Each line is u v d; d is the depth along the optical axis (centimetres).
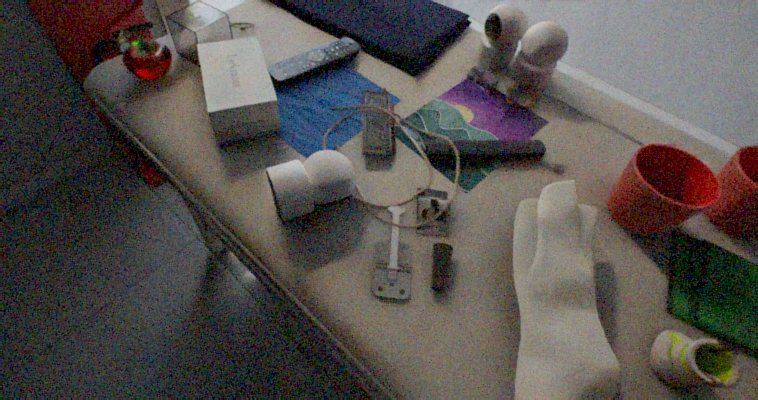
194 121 65.9
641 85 160.4
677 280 52.1
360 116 68.4
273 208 56.4
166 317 106.1
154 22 124.9
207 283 112.5
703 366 43.7
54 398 93.3
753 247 56.5
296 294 50.8
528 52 71.3
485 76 75.0
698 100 150.0
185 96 69.3
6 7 95.6
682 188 55.6
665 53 148.8
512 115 70.9
